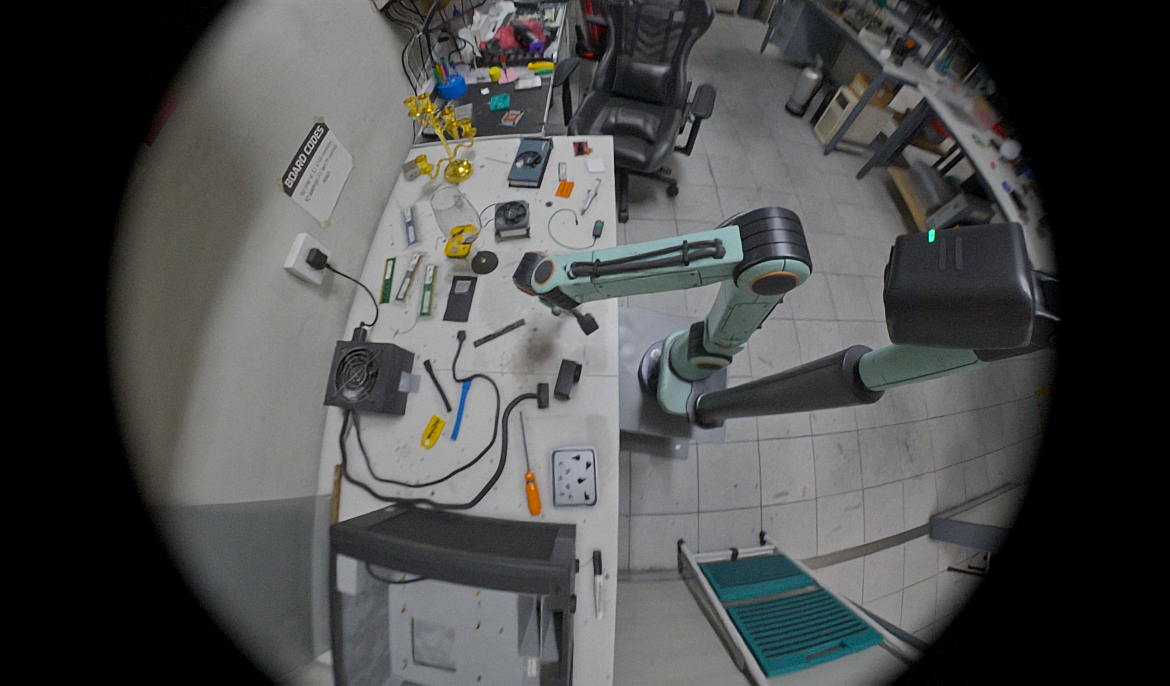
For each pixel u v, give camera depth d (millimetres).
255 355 411
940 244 107
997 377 1219
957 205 1150
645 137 1253
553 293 317
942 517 947
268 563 361
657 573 1034
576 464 543
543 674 398
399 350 568
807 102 1839
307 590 427
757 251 217
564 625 302
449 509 508
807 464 1170
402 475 538
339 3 444
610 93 1407
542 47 1030
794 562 823
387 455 552
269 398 436
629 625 710
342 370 564
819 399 239
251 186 377
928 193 1531
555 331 638
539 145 788
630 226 1627
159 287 241
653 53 1200
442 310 662
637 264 266
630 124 1231
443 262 707
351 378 521
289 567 403
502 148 844
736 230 240
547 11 1228
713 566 876
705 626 672
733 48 2457
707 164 1796
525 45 1041
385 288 683
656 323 829
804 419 1242
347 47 516
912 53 1226
